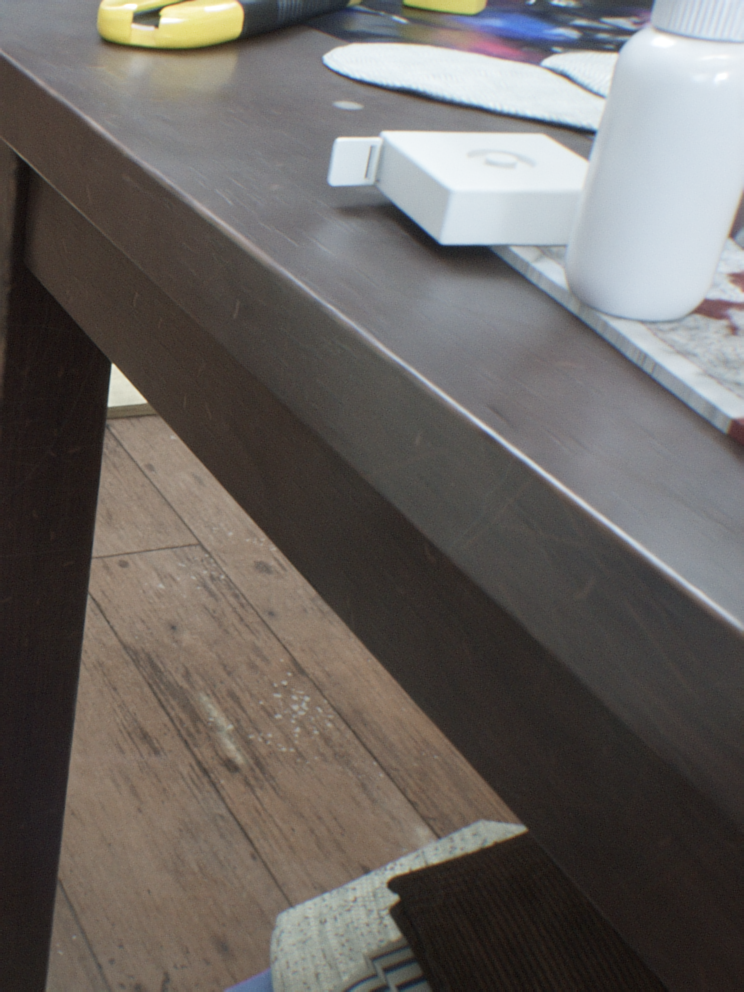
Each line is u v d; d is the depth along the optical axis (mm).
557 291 340
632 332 315
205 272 387
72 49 544
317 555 430
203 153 432
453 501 290
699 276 314
